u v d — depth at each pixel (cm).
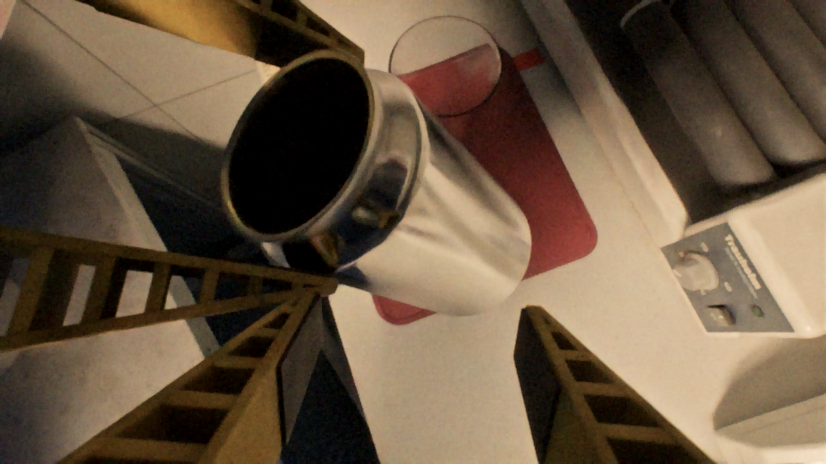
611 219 37.9
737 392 34.0
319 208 17.1
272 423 7.8
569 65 37.9
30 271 8.3
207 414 6.7
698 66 30.8
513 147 40.0
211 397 6.8
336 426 120.0
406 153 10.9
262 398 7.2
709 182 33.0
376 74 12.0
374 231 10.9
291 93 13.8
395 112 11.1
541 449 8.3
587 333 35.8
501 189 17.2
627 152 34.5
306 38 12.6
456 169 12.8
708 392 34.1
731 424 33.5
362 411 107.3
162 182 74.3
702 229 29.5
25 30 47.7
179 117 69.2
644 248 37.1
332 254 11.2
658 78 32.4
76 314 52.0
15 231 8.2
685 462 6.4
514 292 37.0
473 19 43.8
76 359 50.7
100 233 54.3
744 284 27.6
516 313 36.6
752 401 33.8
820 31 32.1
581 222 37.9
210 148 80.1
